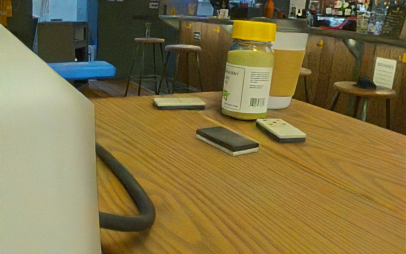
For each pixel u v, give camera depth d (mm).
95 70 269
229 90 365
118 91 4833
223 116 385
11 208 71
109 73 275
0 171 68
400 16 2018
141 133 320
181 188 225
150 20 5536
